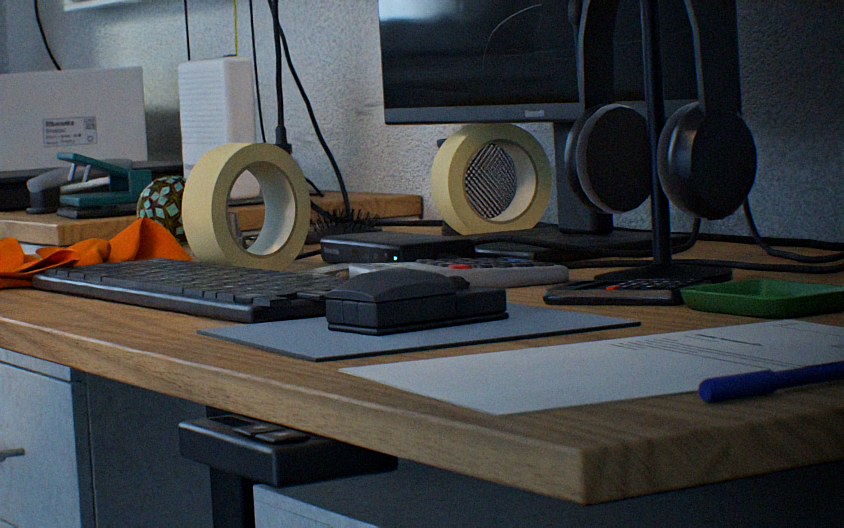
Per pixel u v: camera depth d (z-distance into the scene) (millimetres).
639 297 1438
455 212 2061
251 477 1134
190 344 1371
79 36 3536
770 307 1314
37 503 2498
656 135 1582
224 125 2470
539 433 954
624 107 1630
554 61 1887
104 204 2419
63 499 2412
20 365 2512
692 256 1789
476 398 1062
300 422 1153
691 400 1019
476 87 2003
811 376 1030
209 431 1182
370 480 1507
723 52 1516
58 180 2576
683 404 1009
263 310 1462
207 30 3063
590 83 1648
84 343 1449
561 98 1882
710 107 1510
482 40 1987
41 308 1663
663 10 1743
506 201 2135
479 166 2205
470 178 2205
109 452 2379
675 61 1734
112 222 2368
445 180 2061
